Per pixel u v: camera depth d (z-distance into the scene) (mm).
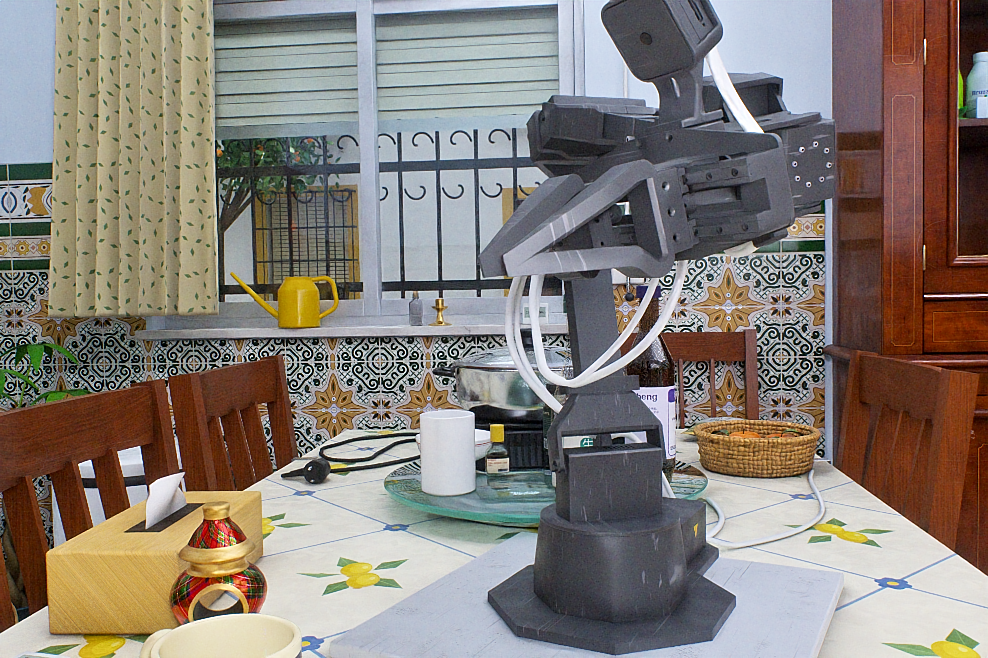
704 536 902
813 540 1000
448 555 969
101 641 745
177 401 1303
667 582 717
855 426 1501
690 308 2402
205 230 2420
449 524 1099
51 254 2385
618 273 2394
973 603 795
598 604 710
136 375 2588
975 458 1966
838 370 2314
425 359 2490
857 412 1499
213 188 2345
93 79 2437
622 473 752
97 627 756
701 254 434
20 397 2394
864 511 1124
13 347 2434
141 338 2553
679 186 398
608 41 2400
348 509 1186
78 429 1064
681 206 399
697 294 2398
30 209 2599
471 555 967
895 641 713
